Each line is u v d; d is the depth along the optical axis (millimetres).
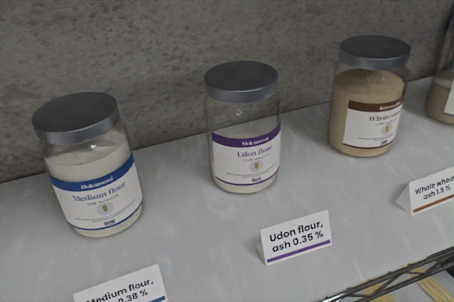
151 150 605
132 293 372
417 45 747
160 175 552
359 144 539
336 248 428
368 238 436
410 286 855
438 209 467
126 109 603
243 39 610
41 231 475
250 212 481
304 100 719
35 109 553
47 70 531
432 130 605
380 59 471
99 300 362
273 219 469
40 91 542
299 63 672
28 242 462
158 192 522
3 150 568
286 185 519
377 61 473
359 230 447
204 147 604
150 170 563
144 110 614
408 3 687
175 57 586
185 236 455
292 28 631
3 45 496
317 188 510
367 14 669
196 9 559
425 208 466
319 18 639
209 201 502
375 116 510
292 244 418
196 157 583
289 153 578
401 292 844
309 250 425
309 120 651
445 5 719
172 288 398
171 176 549
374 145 537
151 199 512
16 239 467
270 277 402
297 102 716
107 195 422
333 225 455
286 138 611
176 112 637
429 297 831
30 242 462
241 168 476
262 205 490
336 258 417
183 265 421
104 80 566
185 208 494
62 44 520
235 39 606
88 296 358
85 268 425
